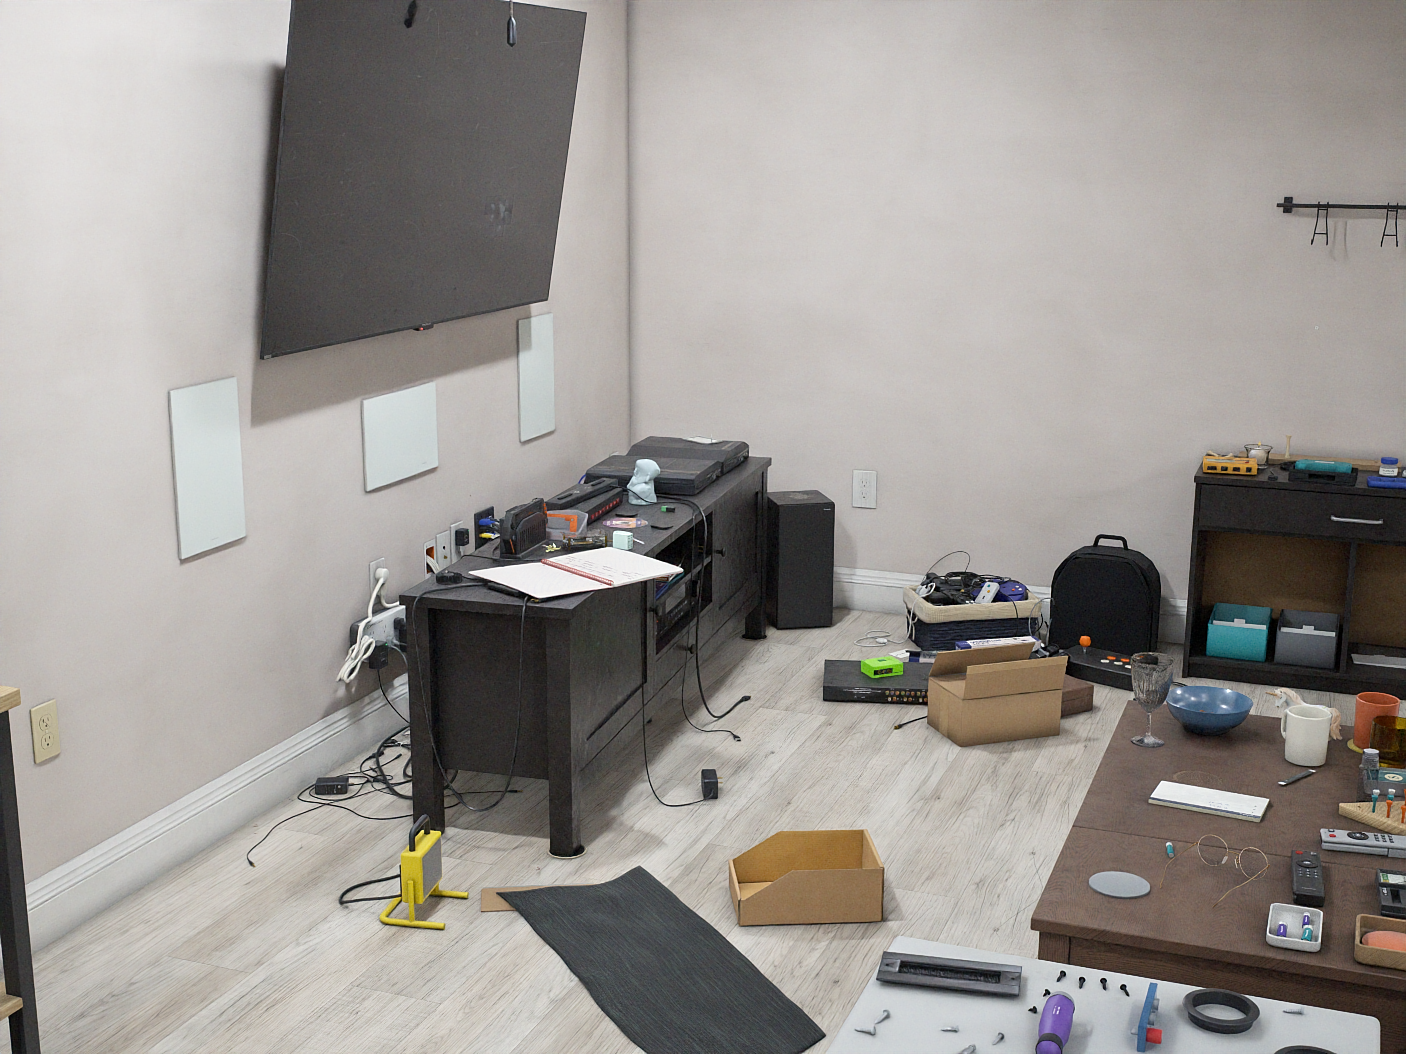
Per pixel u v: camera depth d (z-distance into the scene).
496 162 4.649
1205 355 5.324
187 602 3.827
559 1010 3.226
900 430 5.727
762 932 3.540
